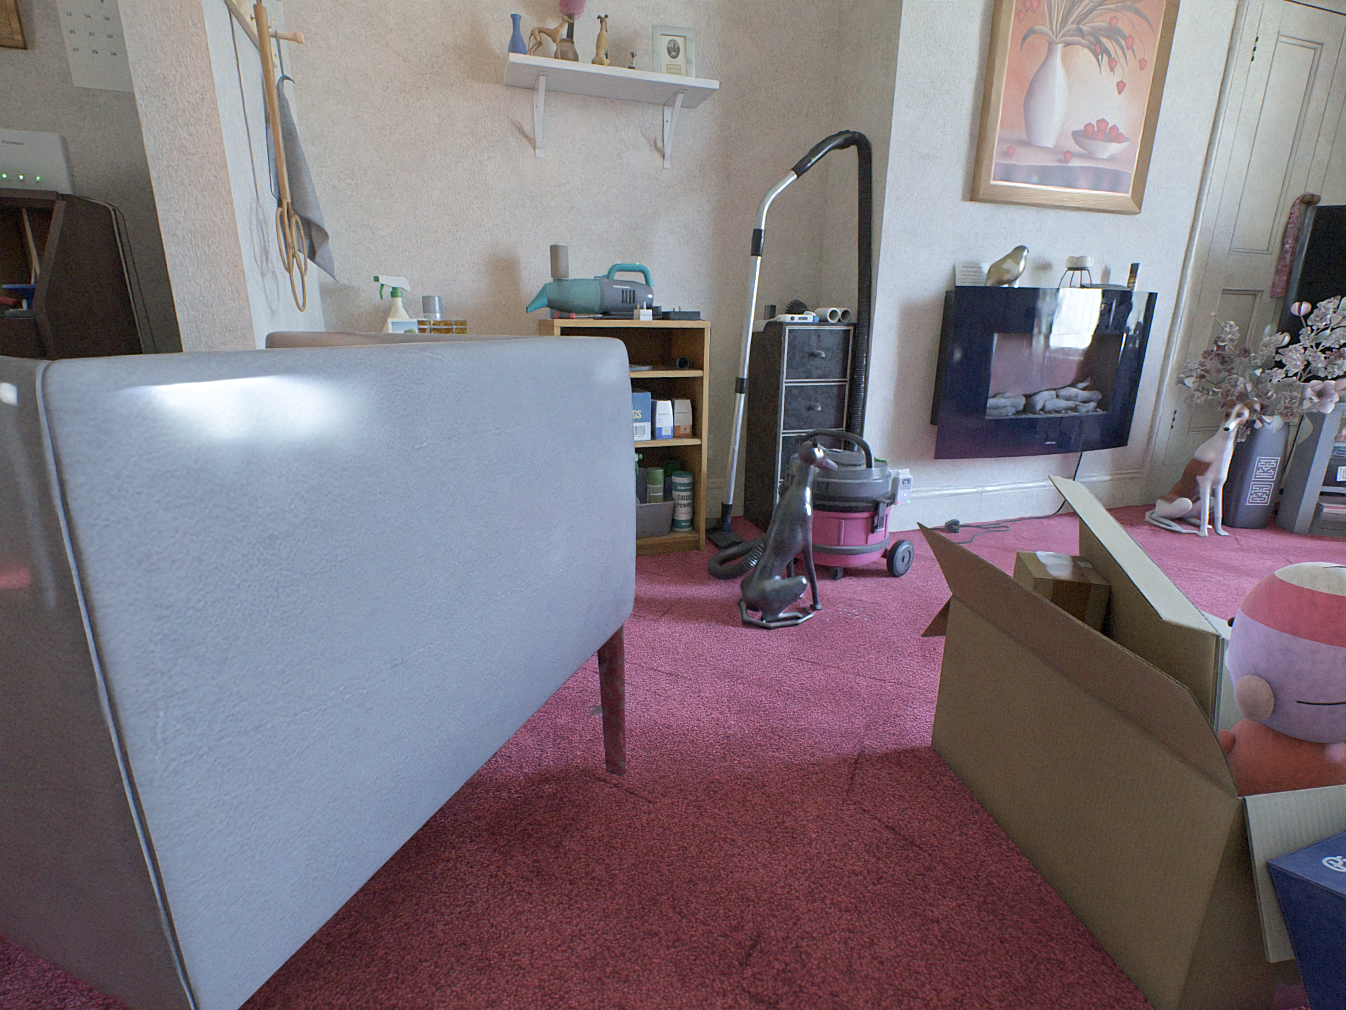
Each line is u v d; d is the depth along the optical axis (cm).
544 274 212.9
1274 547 228.4
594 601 87.0
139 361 35.0
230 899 41.5
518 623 69.6
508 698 69.8
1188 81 232.7
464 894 87.1
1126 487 273.9
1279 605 73.1
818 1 218.5
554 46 197.0
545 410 71.3
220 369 38.5
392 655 52.3
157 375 35.4
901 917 84.3
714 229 227.0
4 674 36.3
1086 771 81.9
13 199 146.0
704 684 138.2
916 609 175.7
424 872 90.5
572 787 107.3
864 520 186.5
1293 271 239.6
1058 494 262.2
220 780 40.0
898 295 217.1
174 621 36.7
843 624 166.5
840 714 128.1
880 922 83.6
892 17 196.9
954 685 110.4
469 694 62.9
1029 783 92.5
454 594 58.9
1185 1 223.6
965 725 107.7
